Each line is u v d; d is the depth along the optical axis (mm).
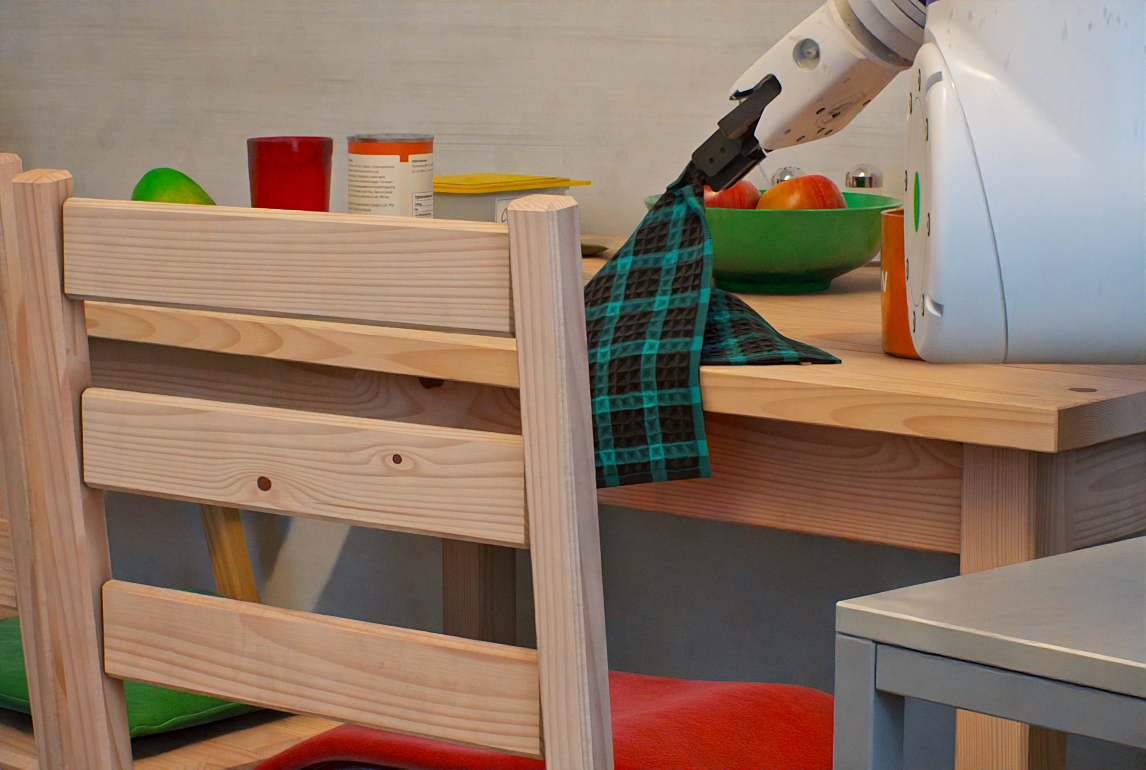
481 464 1644
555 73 2983
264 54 3245
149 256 1752
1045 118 1410
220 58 3290
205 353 2355
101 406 1806
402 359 2148
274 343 2231
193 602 1800
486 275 1611
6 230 1953
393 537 3192
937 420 1859
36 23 3488
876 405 1887
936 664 1472
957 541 1918
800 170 2591
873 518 1959
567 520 1608
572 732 1638
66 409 1814
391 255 1647
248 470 1743
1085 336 1438
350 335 2179
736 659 2910
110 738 1863
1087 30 1405
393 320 1652
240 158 3285
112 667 1845
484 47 3040
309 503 1719
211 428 1756
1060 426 1806
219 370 2347
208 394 2358
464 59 3059
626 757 1812
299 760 1926
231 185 3299
